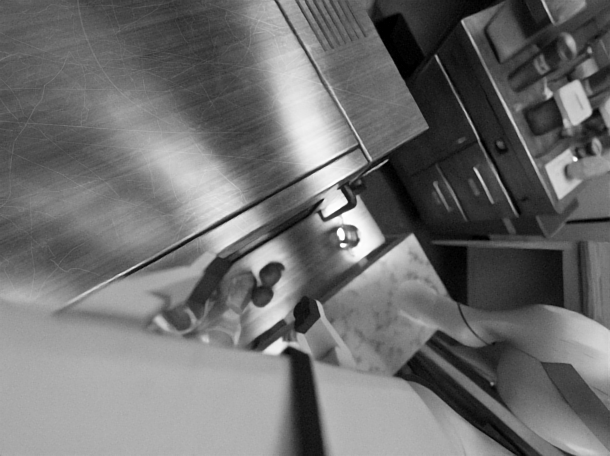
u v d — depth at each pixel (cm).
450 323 39.6
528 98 72.9
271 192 15.3
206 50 14.6
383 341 56.5
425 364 95.7
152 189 13.1
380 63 18.8
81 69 12.5
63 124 12.1
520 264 117.1
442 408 20.1
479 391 68.4
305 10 17.0
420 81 90.2
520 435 54.4
